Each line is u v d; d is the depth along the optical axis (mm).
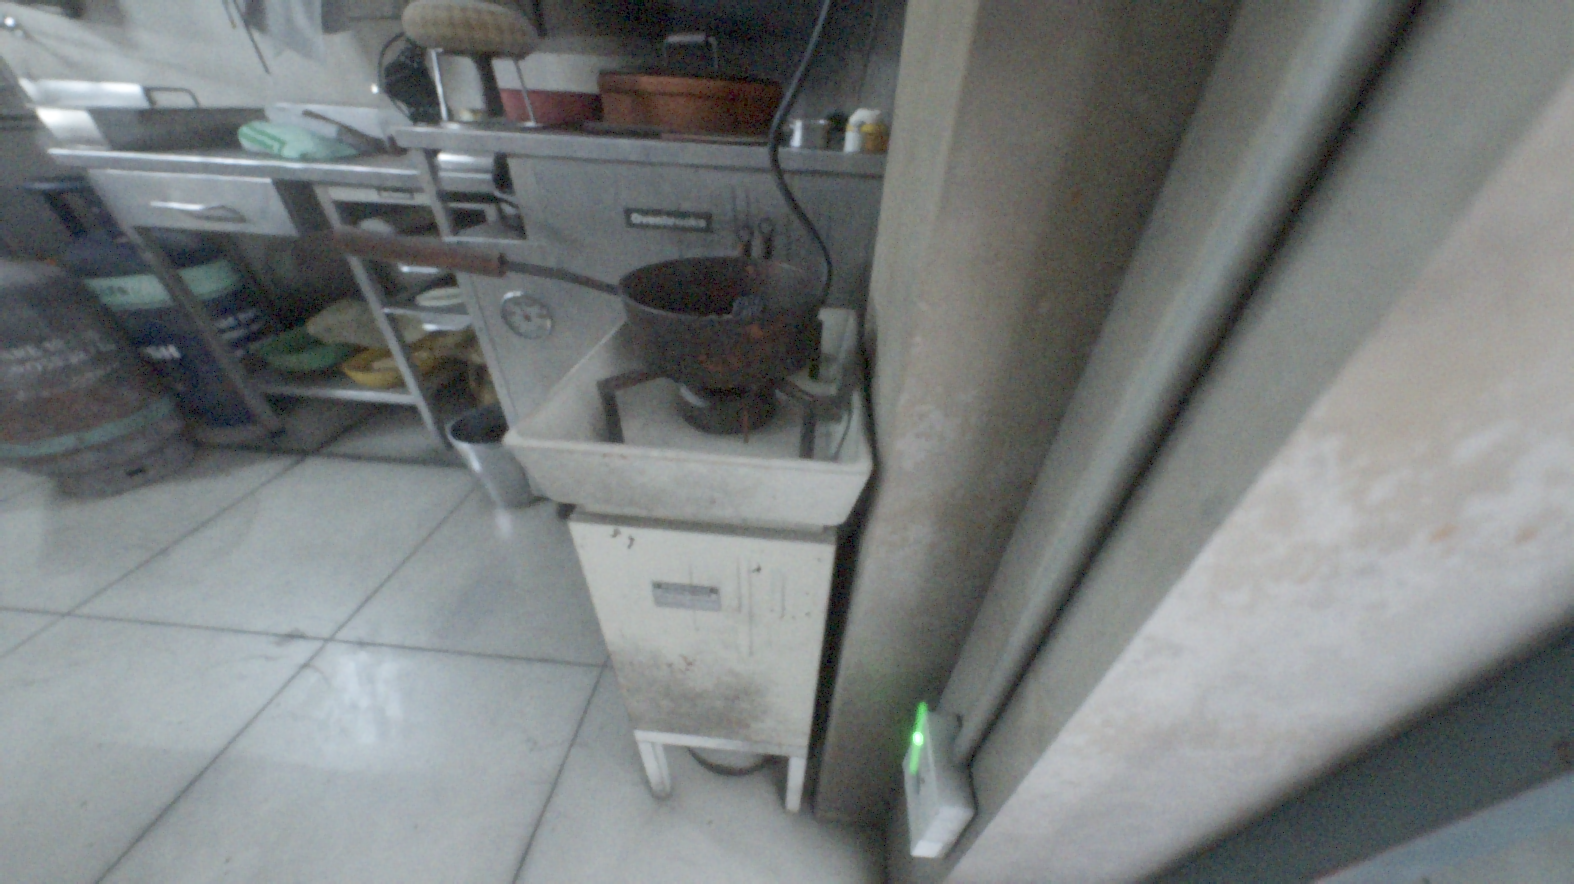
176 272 1311
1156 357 218
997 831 404
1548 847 822
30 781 799
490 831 774
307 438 1598
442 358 1627
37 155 1362
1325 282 164
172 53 1500
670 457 359
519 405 1112
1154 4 210
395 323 1348
